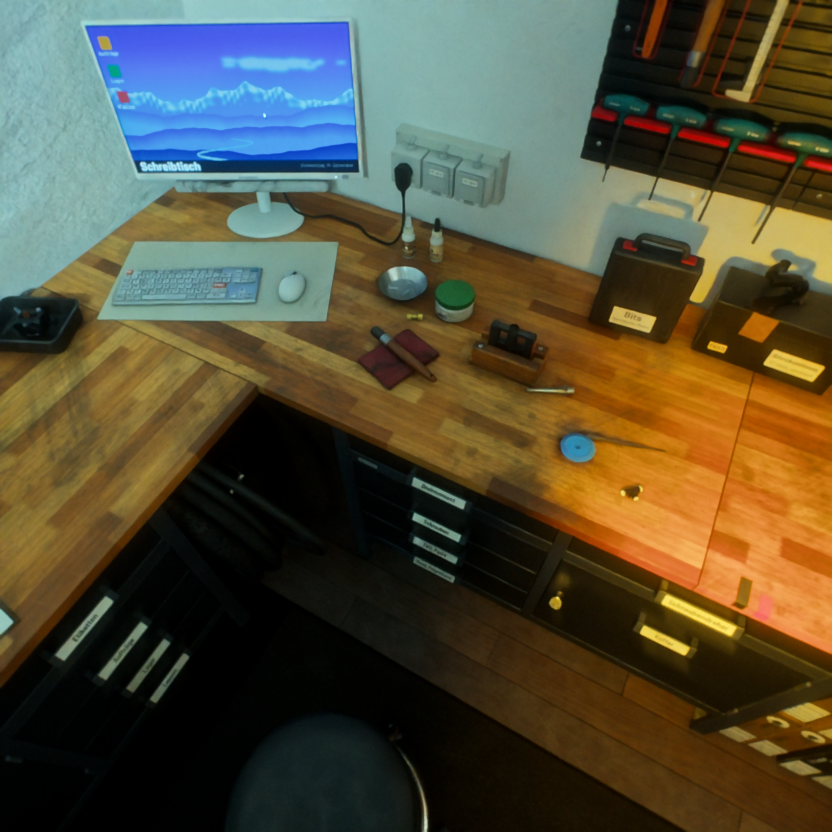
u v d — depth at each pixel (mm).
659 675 1426
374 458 1314
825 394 1207
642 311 1253
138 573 1192
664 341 1289
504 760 1547
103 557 1029
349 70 1255
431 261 1485
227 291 1414
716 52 996
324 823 960
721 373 1246
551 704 1629
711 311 1191
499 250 1505
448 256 1496
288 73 1264
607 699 1633
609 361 1273
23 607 976
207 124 1349
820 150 983
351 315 1375
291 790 987
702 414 1184
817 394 1204
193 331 1355
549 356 1285
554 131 1254
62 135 1377
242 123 1345
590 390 1226
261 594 1830
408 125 1412
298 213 1584
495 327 1193
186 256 1515
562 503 1071
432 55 1263
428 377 1219
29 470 1137
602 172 1268
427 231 1559
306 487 2056
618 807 1481
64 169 1435
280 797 981
